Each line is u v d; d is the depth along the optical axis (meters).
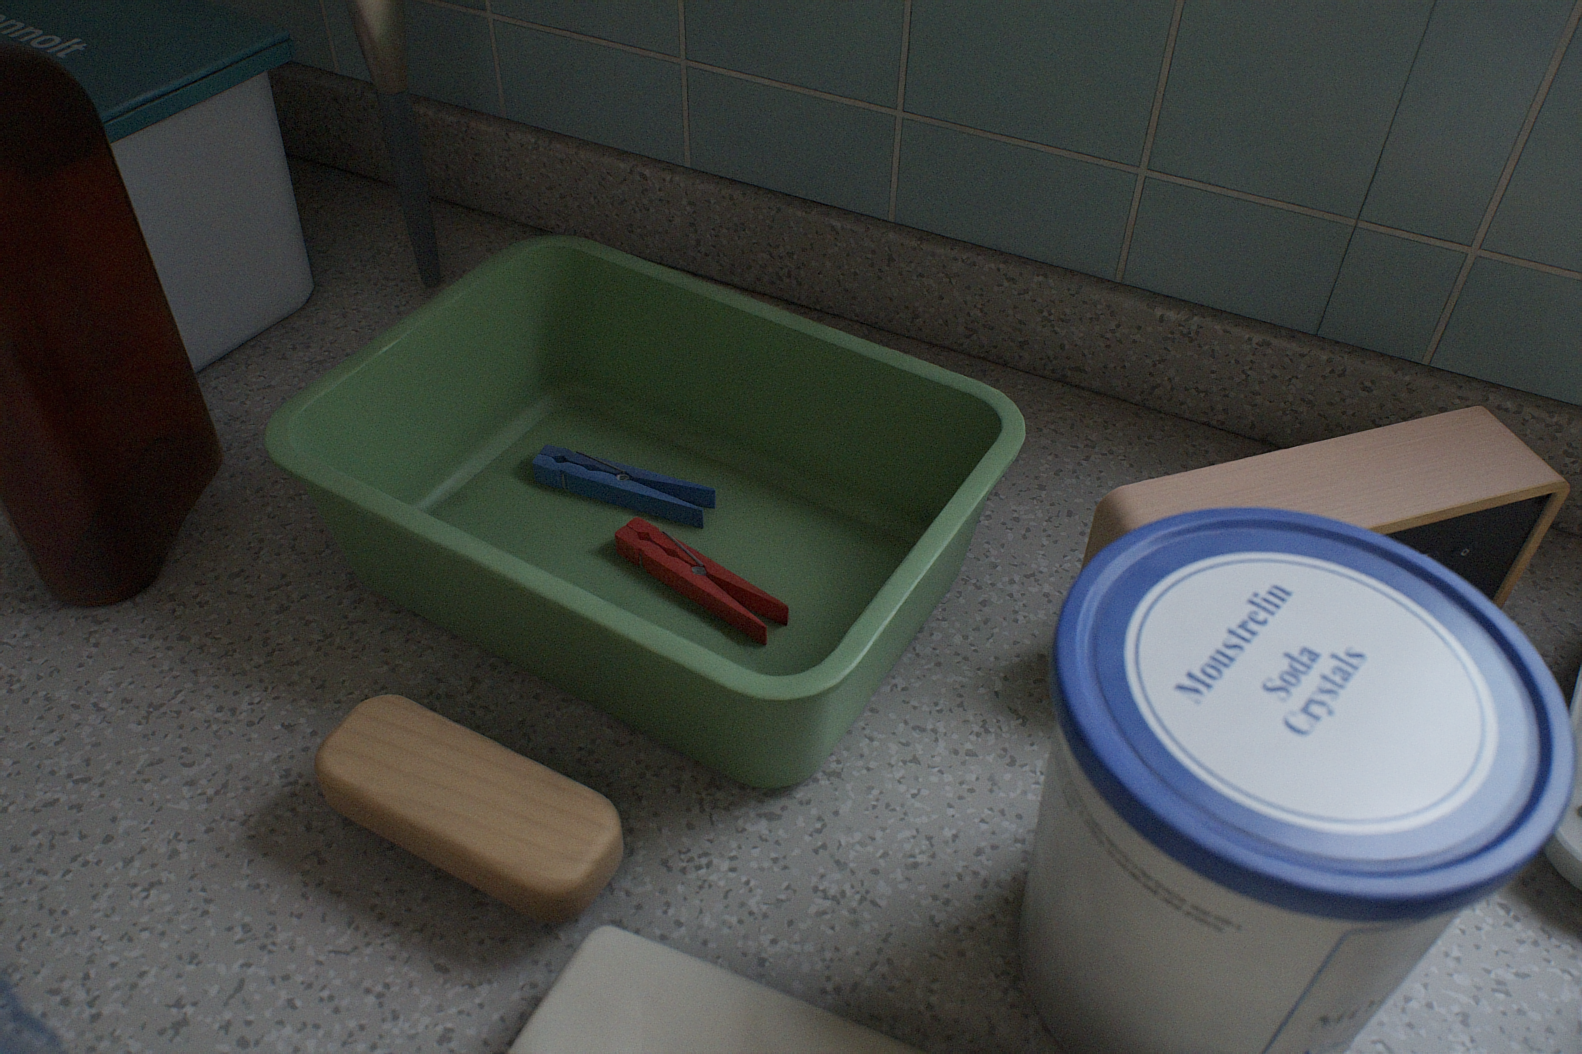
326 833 0.407
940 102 0.524
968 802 0.419
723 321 0.498
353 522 0.437
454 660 0.457
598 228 0.637
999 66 0.503
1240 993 0.294
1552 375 0.482
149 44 0.516
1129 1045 0.332
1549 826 0.264
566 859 0.363
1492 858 0.259
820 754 0.412
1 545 0.495
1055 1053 0.361
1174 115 0.485
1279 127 0.470
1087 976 0.328
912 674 0.456
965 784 0.423
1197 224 0.507
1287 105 0.464
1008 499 0.520
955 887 0.397
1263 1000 0.294
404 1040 0.361
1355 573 0.316
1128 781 0.270
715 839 0.408
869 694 0.435
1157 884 0.283
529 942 0.382
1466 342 0.489
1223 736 0.281
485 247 0.644
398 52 0.538
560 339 0.542
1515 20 0.417
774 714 0.376
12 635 0.463
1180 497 0.415
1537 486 0.421
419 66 0.636
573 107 0.609
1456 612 0.307
